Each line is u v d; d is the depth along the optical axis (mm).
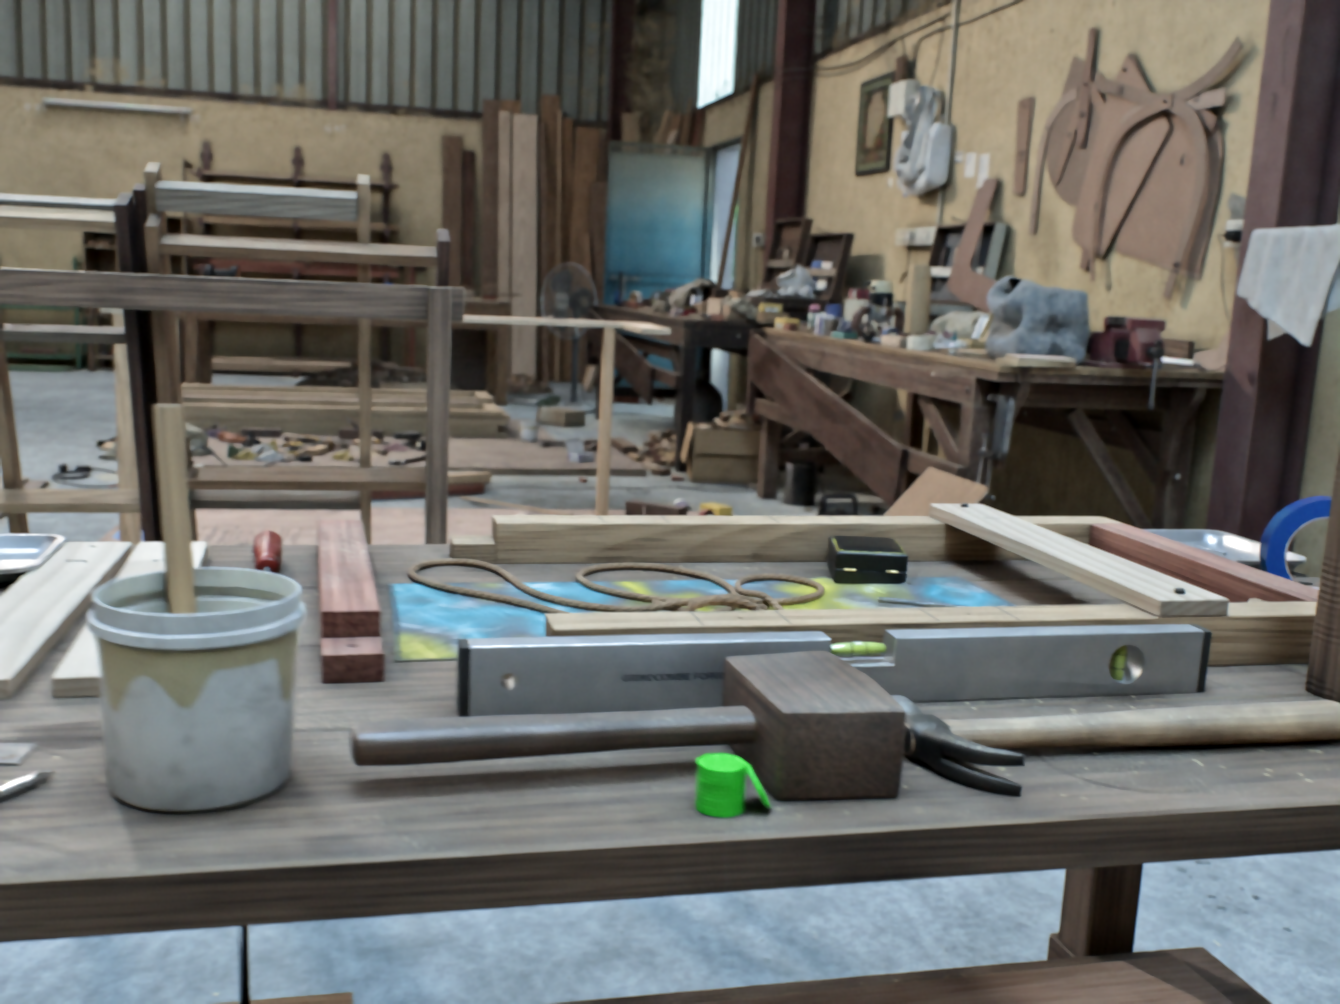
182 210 2588
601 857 713
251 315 9663
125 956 1966
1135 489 4824
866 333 5152
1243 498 3939
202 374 10479
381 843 701
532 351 12478
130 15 11597
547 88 12548
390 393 8697
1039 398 4273
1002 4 5832
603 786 793
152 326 2647
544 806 759
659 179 10547
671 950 2058
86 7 11504
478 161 12425
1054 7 5397
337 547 1220
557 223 12528
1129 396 4349
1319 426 3904
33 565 1196
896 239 6846
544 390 11371
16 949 1971
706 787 754
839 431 5165
